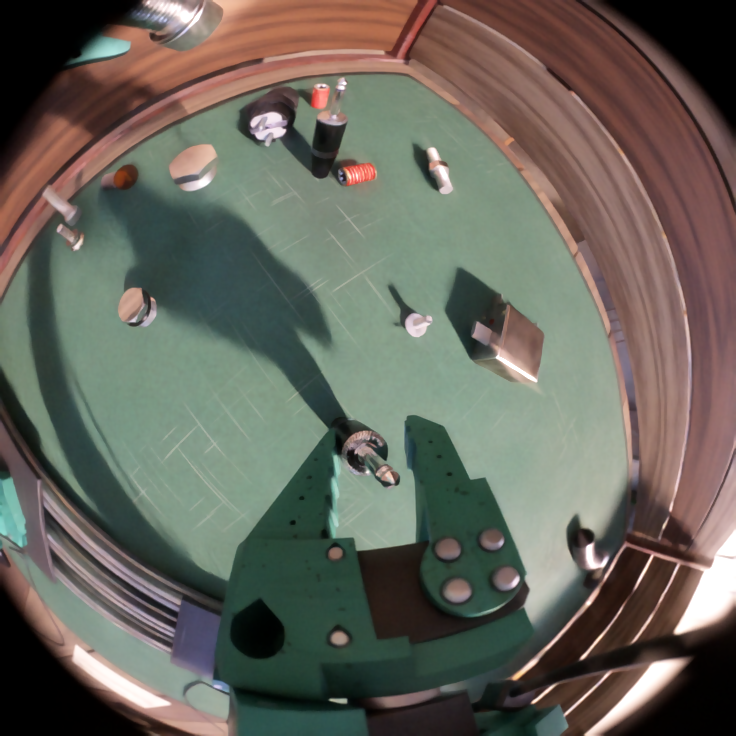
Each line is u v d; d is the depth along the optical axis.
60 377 0.081
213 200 0.126
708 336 0.115
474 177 0.200
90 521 0.076
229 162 0.128
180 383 0.120
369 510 0.152
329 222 0.152
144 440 0.108
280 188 0.142
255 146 0.134
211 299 0.128
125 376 0.106
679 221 0.095
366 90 0.169
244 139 0.131
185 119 0.108
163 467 0.112
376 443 0.096
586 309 0.252
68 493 0.072
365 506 0.151
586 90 0.078
